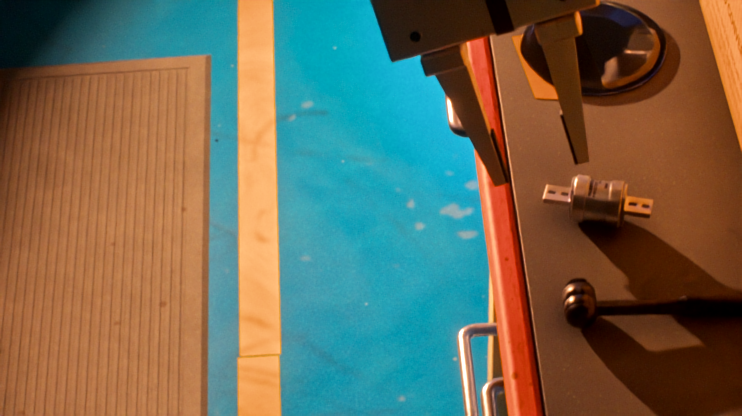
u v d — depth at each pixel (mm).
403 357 2197
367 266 2301
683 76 1258
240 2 2667
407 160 2428
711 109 1235
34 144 2472
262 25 2629
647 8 1310
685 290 1123
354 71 2554
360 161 2430
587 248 1151
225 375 2188
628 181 1190
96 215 2374
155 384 2176
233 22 2637
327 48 2589
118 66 2574
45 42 2623
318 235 2341
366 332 2226
